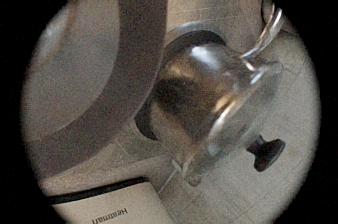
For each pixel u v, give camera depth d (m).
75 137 0.103
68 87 0.088
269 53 0.255
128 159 0.211
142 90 0.100
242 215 0.268
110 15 0.079
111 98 0.106
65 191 0.172
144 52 0.090
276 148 0.111
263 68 0.088
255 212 0.251
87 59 0.086
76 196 0.179
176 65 0.125
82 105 0.103
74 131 0.103
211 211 0.320
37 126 0.087
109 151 0.173
